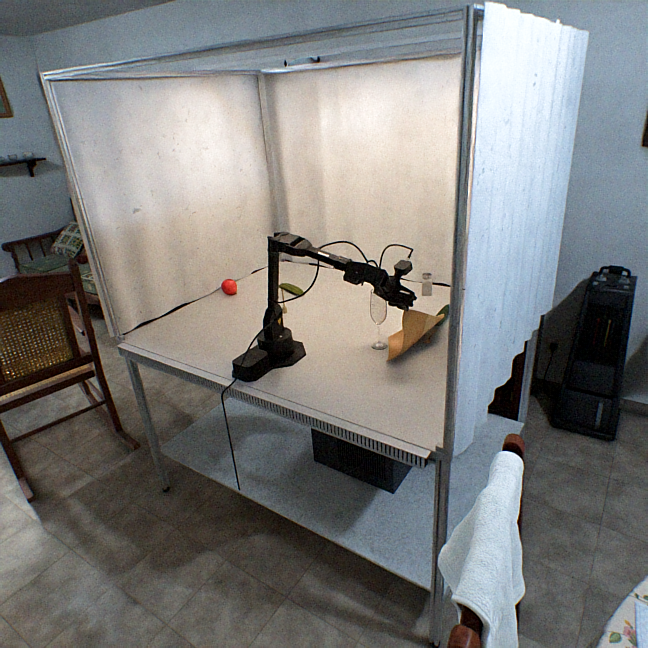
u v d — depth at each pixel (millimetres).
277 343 1669
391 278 1545
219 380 1623
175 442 2272
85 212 1740
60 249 4461
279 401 1488
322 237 2533
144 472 2433
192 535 2060
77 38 3901
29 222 4518
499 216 1081
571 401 2442
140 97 1877
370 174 2239
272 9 2857
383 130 2123
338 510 1838
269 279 1605
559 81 1363
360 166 2255
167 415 2864
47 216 4642
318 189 2429
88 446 2651
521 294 1531
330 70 2151
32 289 2108
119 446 2633
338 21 2666
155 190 2015
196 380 1688
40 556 2015
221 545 2003
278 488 1962
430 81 1933
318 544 1975
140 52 3578
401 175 2155
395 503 1850
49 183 4601
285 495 1925
